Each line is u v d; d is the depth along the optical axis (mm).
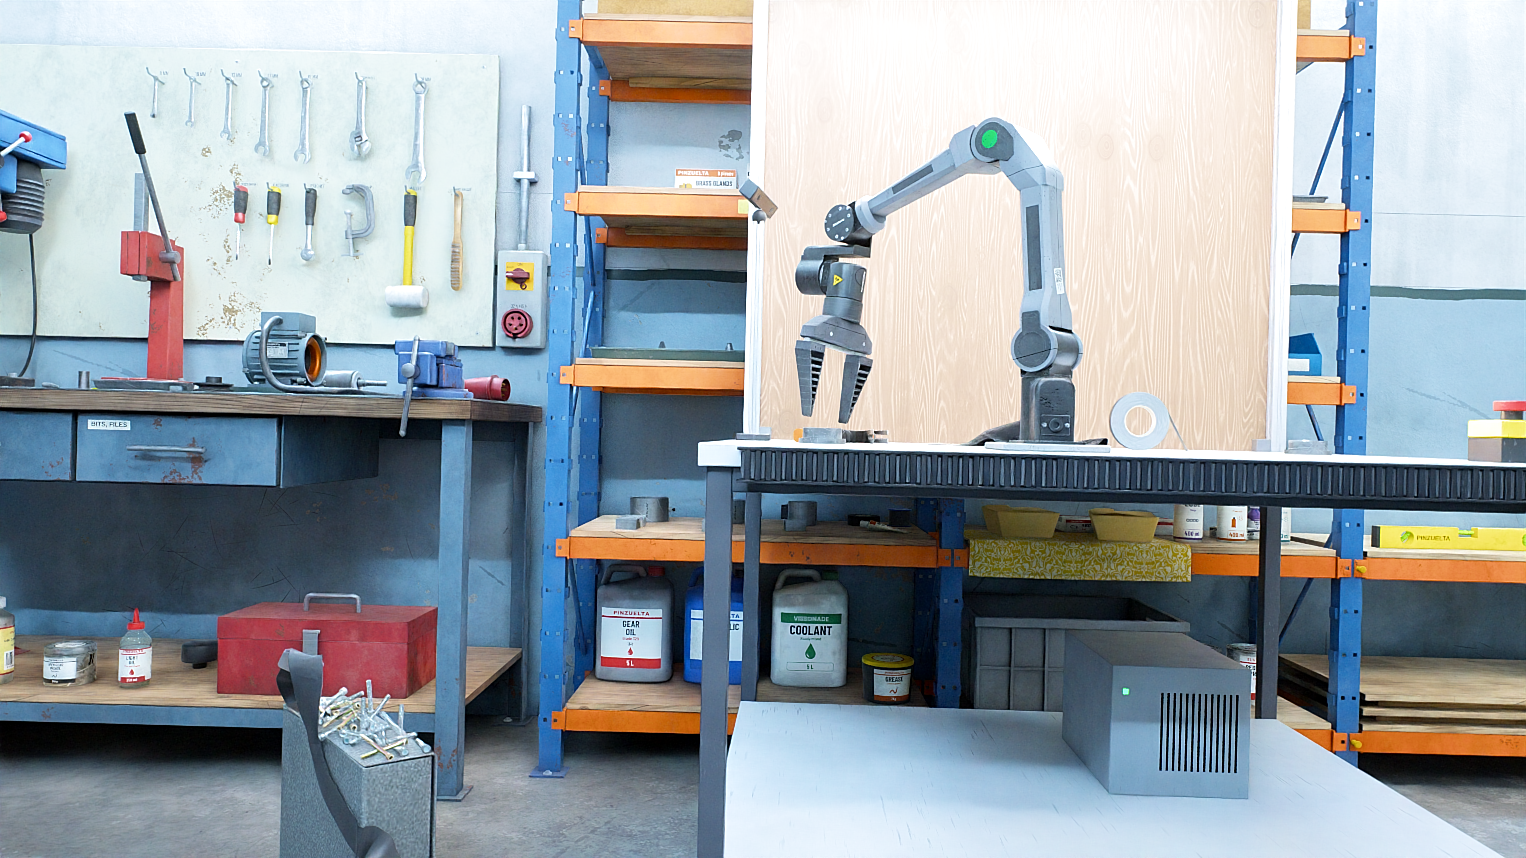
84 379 2625
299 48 2870
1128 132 2224
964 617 2773
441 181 2838
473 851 1949
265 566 2873
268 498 2873
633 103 2864
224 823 2054
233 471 2217
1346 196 2400
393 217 2839
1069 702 1943
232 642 2271
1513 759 2698
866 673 2473
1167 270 2221
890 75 2241
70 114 2845
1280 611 2853
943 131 2237
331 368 2871
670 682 2614
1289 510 2487
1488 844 2111
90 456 2219
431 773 1526
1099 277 2226
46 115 2845
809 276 1585
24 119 2619
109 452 2219
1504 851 2076
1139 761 1682
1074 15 2227
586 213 2399
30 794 2183
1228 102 2216
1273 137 2213
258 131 2841
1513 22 2846
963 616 2773
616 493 2866
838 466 1248
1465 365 2848
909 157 2239
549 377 2396
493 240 2837
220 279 2842
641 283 2864
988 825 1536
